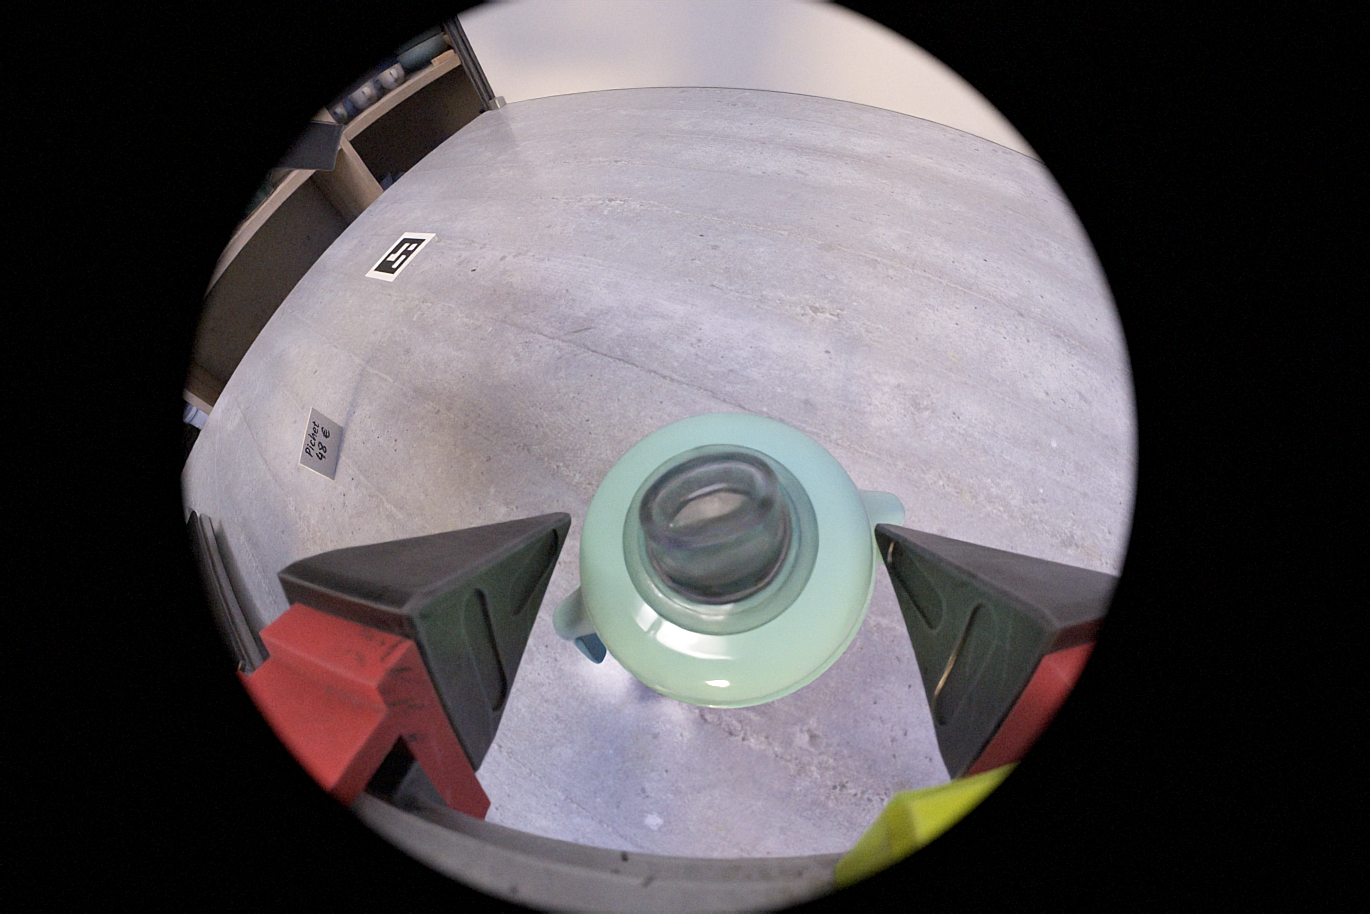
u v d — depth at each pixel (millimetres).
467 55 438
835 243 239
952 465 167
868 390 192
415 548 61
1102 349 168
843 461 180
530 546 75
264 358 362
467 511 210
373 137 759
